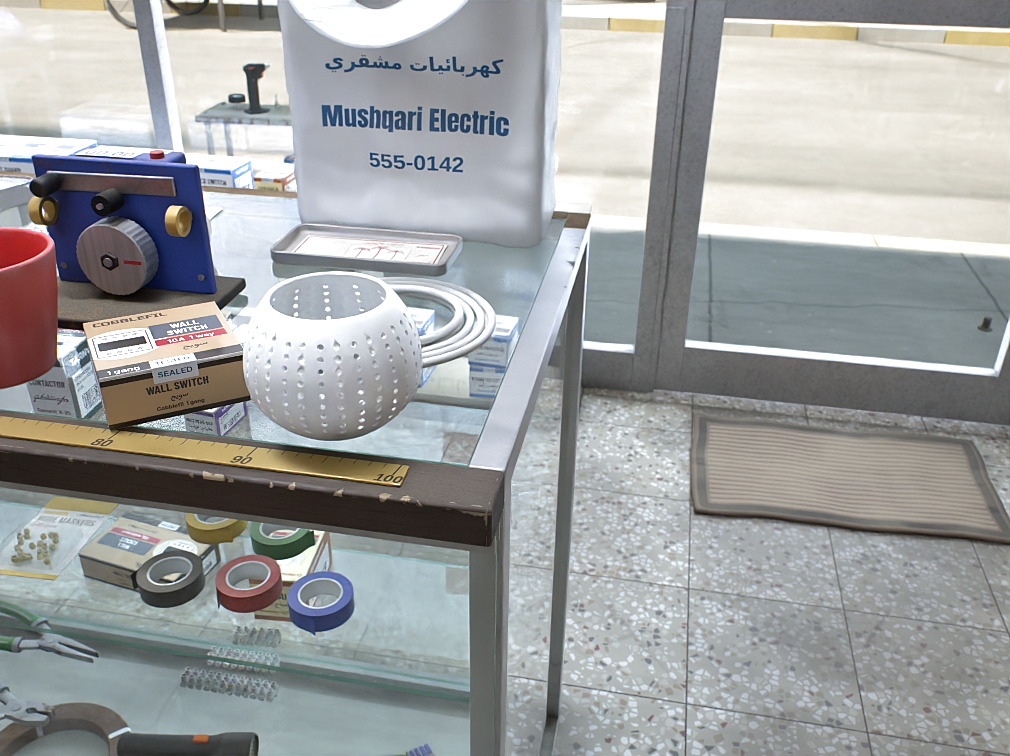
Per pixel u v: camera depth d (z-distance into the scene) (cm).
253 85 316.9
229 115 317.8
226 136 337.2
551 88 90.4
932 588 186.1
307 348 56.5
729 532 201.3
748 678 164.7
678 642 172.3
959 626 176.7
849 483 217.0
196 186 75.8
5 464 62.1
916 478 219.1
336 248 93.2
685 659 168.5
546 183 96.9
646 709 158.3
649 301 242.1
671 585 186.1
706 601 182.1
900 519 204.2
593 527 202.4
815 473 220.5
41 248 70.2
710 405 249.6
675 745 151.8
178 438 62.2
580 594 183.5
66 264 81.9
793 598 183.1
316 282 64.3
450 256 89.3
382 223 96.7
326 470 59.1
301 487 58.0
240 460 60.0
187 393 64.4
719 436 233.8
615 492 214.0
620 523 203.7
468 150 92.4
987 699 161.0
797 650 170.8
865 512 206.4
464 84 89.9
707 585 186.2
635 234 368.2
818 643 172.4
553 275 88.9
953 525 202.5
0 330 65.4
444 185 94.3
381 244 94.3
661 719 156.5
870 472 221.1
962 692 162.3
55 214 78.7
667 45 211.6
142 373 62.3
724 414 245.5
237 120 315.3
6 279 63.9
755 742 152.5
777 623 176.9
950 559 194.0
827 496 212.3
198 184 75.9
